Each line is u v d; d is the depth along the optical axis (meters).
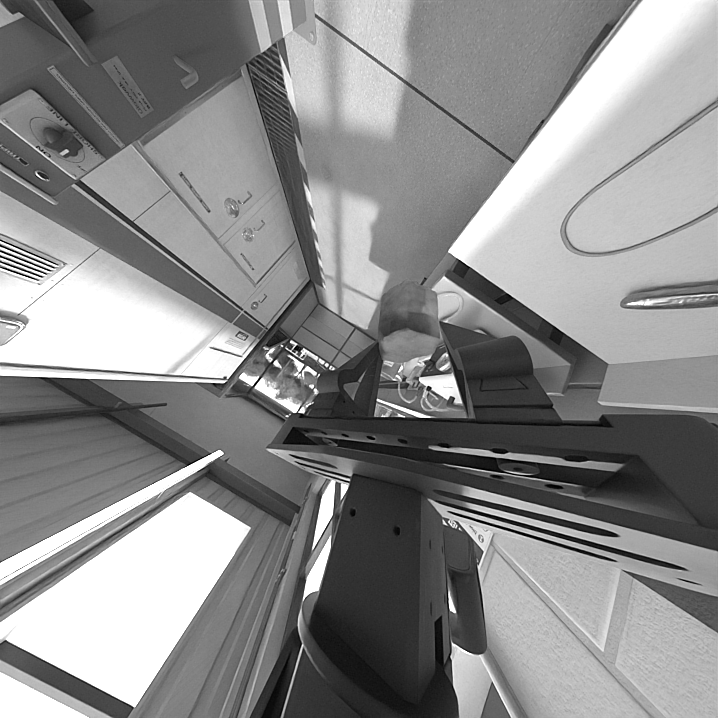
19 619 0.940
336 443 0.092
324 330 3.138
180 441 2.232
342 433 0.079
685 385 0.254
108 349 1.018
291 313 2.539
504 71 0.532
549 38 0.463
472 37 0.515
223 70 0.545
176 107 0.509
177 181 0.879
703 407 0.232
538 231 0.238
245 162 1.079
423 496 0.051
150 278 1.001
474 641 0.067
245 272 1.531
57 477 1.427
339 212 1.291
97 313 0.898
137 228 0.852
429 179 0.847
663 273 0.210
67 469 1.522
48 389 2.042
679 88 0.130
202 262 1.189
